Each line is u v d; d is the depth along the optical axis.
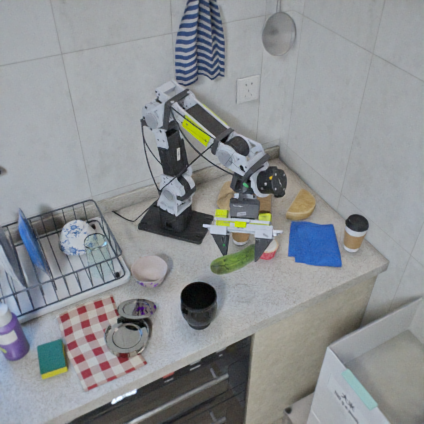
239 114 1.582
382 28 1.163
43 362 1.113
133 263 1.310
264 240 1.175
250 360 1.410
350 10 1.238
